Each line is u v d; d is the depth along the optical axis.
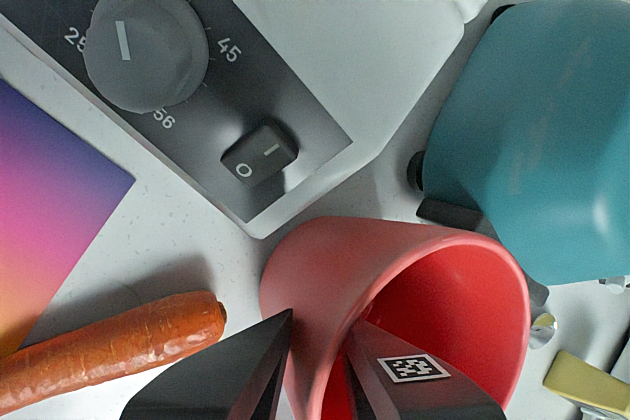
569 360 0.363
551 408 0.397
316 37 0.096
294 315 0.141
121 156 0.162
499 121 0.186
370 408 0.108
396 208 0.238
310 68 0.097
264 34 0.092
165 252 0.179
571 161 0.164
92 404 0.176
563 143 0.166
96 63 0.079
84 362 0.149
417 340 0.206
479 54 0.218
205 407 0.068
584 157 0.161
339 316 0.116
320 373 0.114
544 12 0.199
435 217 0.209
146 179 0.169
